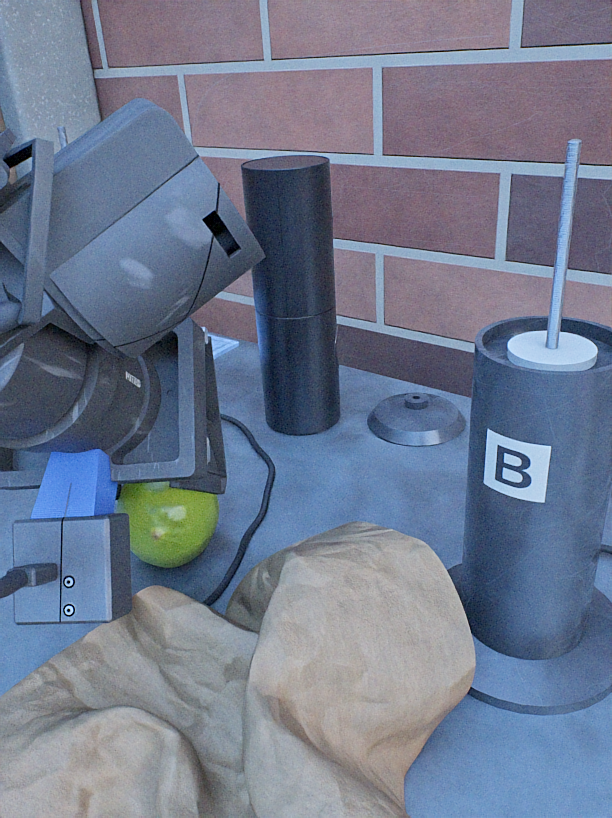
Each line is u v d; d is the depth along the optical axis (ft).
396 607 0.889
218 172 2.292
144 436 1.041
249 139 2.159
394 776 0.890
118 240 0.681
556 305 0.879
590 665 1.040
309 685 0.812
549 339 0.903
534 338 0.941
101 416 0.886
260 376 2.082
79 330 0.742
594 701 1.012
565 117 1.580
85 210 0.665
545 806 0.887
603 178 1.584
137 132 0.650
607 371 0.829
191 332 1.015
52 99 2.351
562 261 0.852
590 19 1.472
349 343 2.246
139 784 0.908
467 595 1.083
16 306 0.650
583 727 0.983
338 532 1.082
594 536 0.961
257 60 2.023
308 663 0.812
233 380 2.069
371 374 2.047
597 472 0.901
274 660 0.793
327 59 1.885
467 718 1.008
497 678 1.033
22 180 0.769
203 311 2.621
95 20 2.354
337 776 0.690
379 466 1.610
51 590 0.912
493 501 0.954
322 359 1.677
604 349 0.927
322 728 0.816
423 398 1.744
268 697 0.757
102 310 0.700
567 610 1.004
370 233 2.027
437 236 1.899
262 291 1.609
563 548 0.945
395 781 0.883
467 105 1.705
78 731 0.885
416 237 1.940
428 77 1.736
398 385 1.973
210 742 0.982
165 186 0.679
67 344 0.786
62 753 0.871
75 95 2.414
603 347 0.933
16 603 0.918
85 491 0.944
